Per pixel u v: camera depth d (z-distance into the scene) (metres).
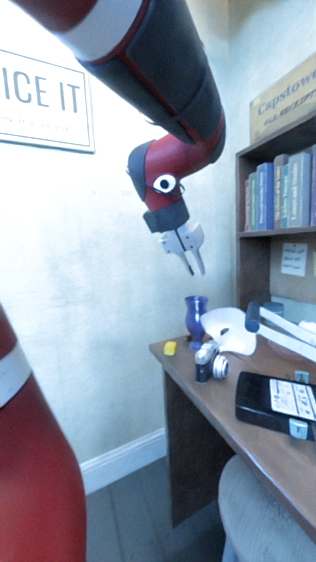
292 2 0.805
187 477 0.847
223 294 1.229
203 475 0.883
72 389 0.916
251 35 0.975
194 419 0.837
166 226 0.478
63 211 0.843
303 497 0.293
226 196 1.178
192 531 0.829
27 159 0.779
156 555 0.769
